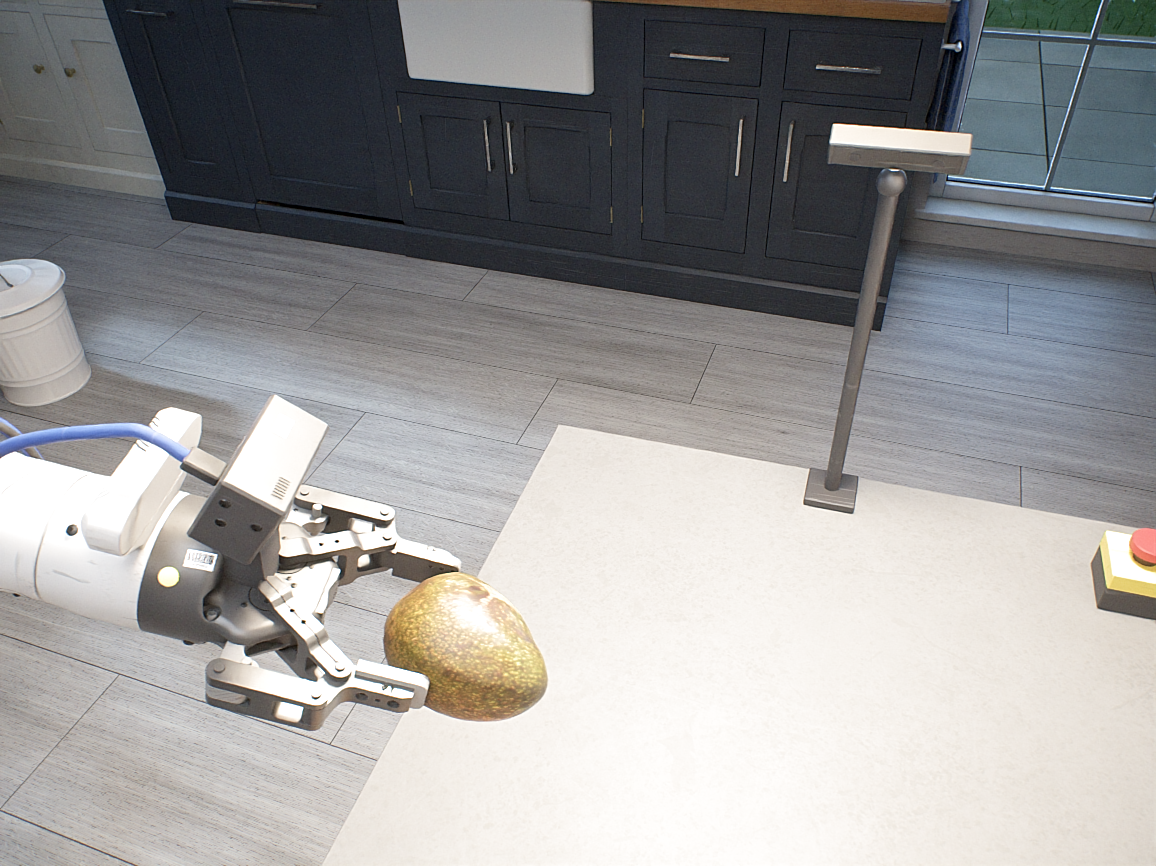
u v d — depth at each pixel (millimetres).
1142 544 939
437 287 3004
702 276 2819
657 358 2651
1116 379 2509
